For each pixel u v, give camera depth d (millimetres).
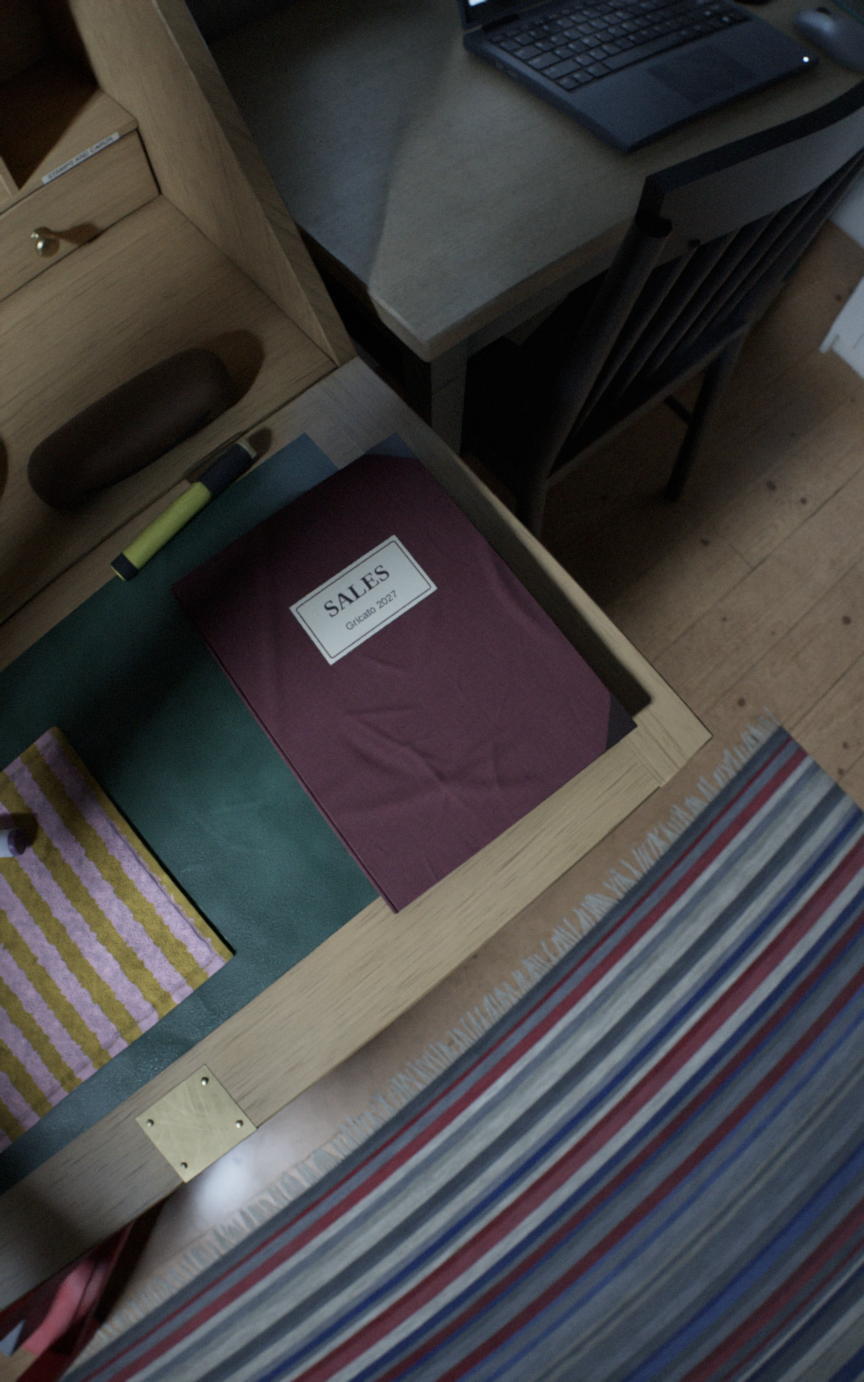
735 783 1221
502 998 1144
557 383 670
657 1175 1073
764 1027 1128
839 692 1261
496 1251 1046
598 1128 1093
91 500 527
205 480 508
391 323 573
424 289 565
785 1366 983
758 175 465
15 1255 404
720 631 1285
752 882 1183
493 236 579
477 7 608
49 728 488
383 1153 1084
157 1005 445
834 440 1379
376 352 948
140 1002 446
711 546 1322
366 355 1347
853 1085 1102
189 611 487
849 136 494
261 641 482
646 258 477
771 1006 1136
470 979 1152
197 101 414
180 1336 1000
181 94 423
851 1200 1054
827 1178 1065
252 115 620
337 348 546
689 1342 1001
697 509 1338
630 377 790
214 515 524
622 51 627
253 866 469
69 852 467
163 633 503
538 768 465
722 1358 992
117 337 562
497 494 1341
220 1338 1001
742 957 1155
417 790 462
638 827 1207
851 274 1487
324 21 660
